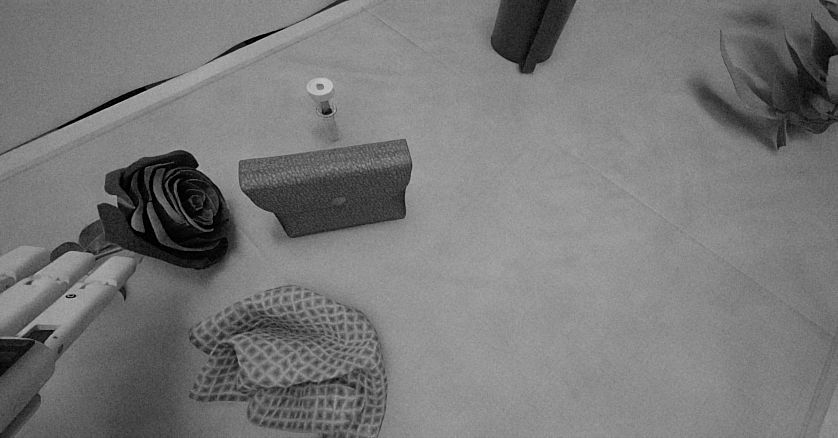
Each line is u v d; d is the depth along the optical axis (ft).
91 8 1.045
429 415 0.835
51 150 1.132
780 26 1.768
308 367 0.719
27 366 0.383
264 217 1.061
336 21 1.552
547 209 1.141
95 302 0.523
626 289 1.024
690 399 0.890
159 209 0.777
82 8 1.033
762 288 1.054
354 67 1.413
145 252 0.742
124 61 1.198
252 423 0.745
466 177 1.183
